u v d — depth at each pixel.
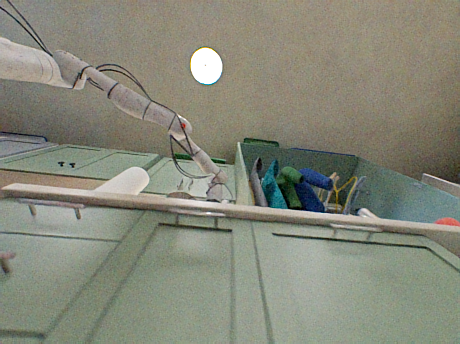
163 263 0.367
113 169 1.249
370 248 0.492
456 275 0.438
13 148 1.329
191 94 1.870
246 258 0.396
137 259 0.367
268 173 1.288
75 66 0.584
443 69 1.818
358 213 0.699
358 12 1.623
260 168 1.208
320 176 1.024
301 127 2.025
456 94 1.914
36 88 1.824
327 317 0.308
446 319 0.331
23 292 0.279
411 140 2.107
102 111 1.922
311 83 1.848
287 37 1.689
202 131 2.024
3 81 1.794
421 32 1.691
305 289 0.352
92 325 0.251
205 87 1.846
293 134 2.055
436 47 1.741
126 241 0.398
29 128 1.979
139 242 0.400
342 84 1.857
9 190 0.489
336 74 1.819
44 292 0.282
